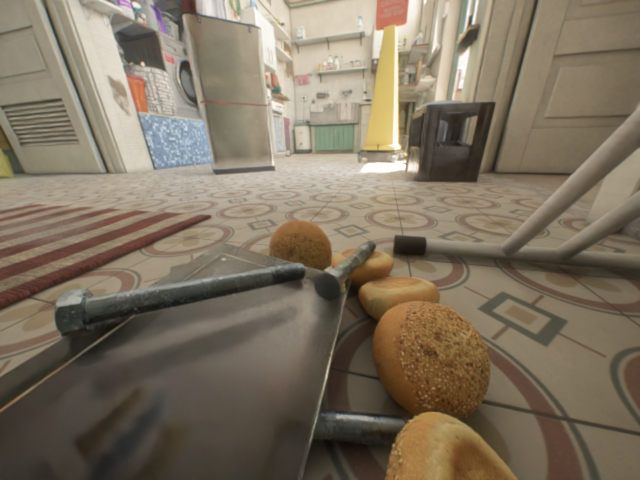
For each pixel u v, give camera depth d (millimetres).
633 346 179
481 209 561
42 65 1430
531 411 138
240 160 1438
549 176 1070
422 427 89
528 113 1057
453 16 1880
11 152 2006
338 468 116
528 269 293
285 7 3931
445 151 925
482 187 835
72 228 477
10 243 405
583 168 187
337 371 167
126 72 1943
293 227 226
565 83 984
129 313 115
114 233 442
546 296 241
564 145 1064
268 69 3289
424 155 946
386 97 1878
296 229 225
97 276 300
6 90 1565
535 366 166
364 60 4105
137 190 943
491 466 88
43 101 1571
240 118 1358
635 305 224
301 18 4089
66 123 1577
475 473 83
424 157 948
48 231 463
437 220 488
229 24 1181
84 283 285
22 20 1333
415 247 327
